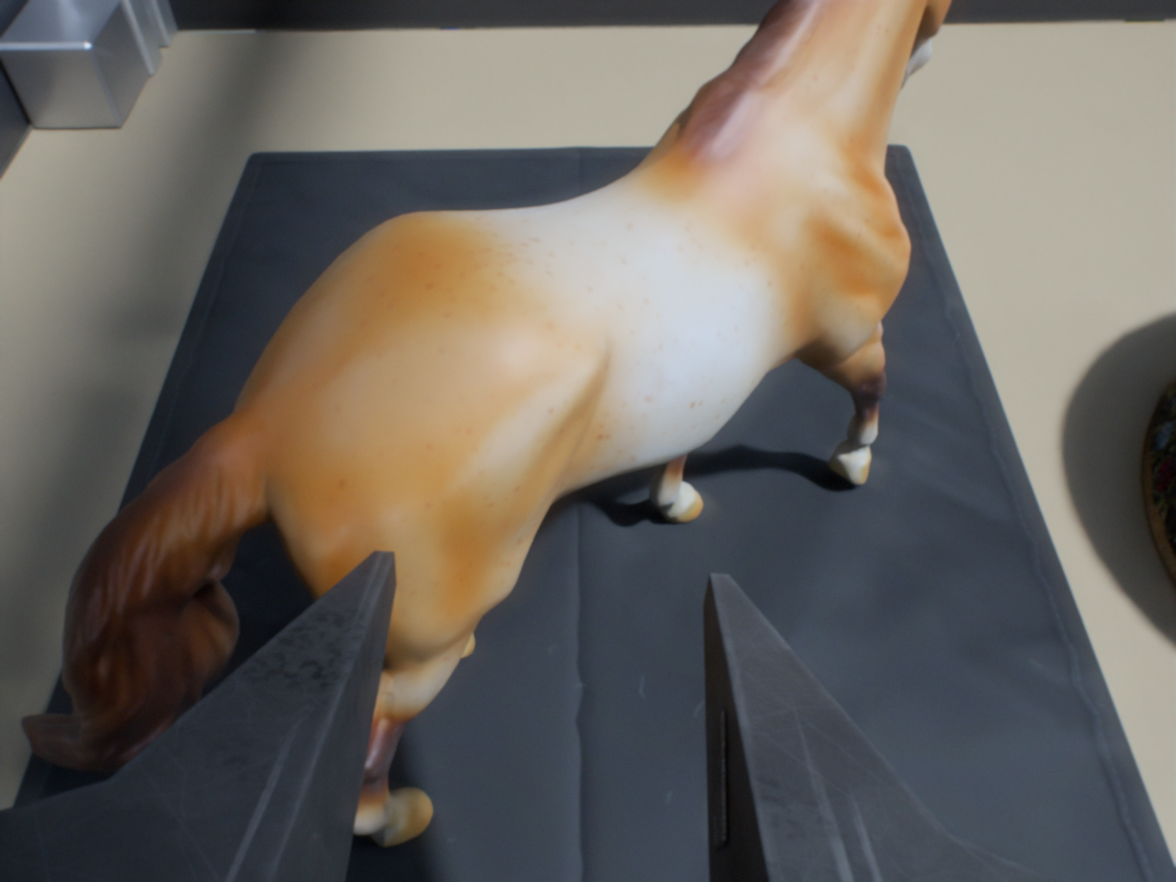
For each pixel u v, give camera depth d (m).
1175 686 0.239
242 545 0.266
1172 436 0.273
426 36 0.446
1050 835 0.215
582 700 0.236
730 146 0.165
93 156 0.386
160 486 0.139
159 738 0.091
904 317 0.323
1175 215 0.358
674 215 0.160
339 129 0.397
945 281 0.334
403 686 0.169
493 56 0.434
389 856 0.213
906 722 0.232
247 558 0.263
